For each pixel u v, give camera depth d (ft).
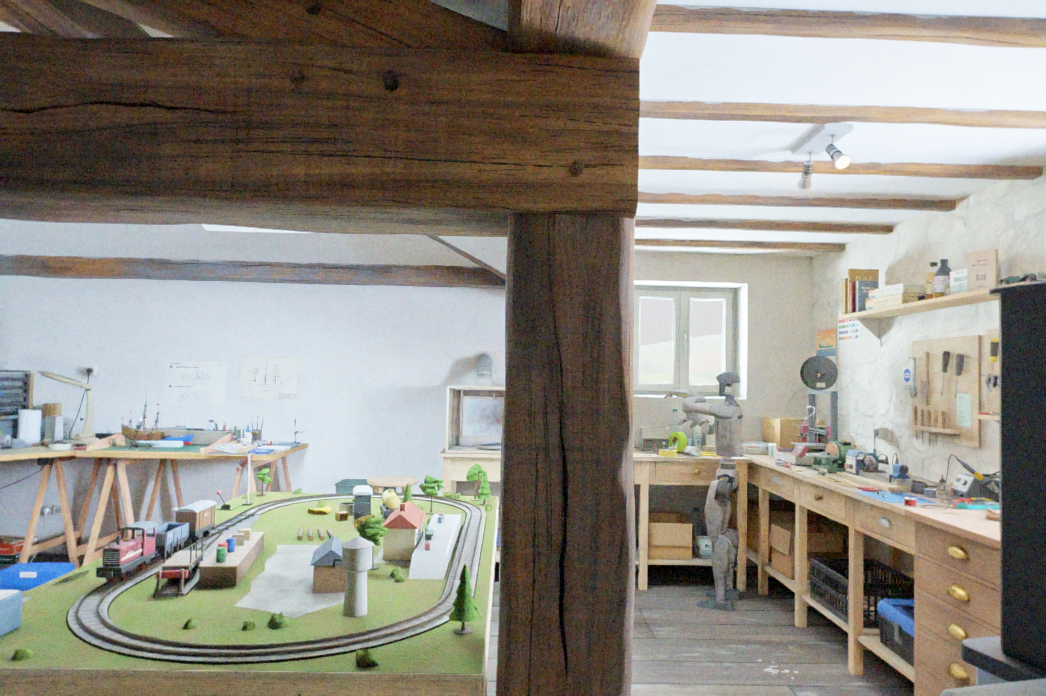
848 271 13.801
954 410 11.399
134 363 16.667
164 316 16.724
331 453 16.672
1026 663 2.106
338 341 16.780
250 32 4.044
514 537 3.913
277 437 16.663
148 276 16.111
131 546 5.484
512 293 4.015
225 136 3.874
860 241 14.739
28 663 3.984
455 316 16.857
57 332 16.661
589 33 3.791
